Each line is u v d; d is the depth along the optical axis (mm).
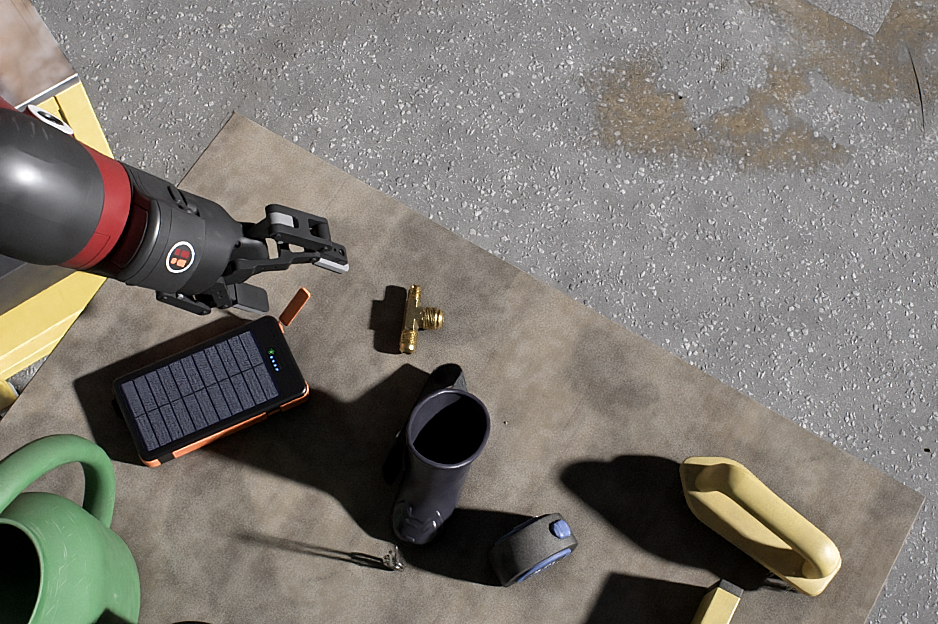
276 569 1124
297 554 1129
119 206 879
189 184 1252
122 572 1046
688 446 1177
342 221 1244
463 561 1132
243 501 1144
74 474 1146
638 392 1194
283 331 1188
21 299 1803
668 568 1137
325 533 1137
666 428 1182
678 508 1156
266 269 1008
